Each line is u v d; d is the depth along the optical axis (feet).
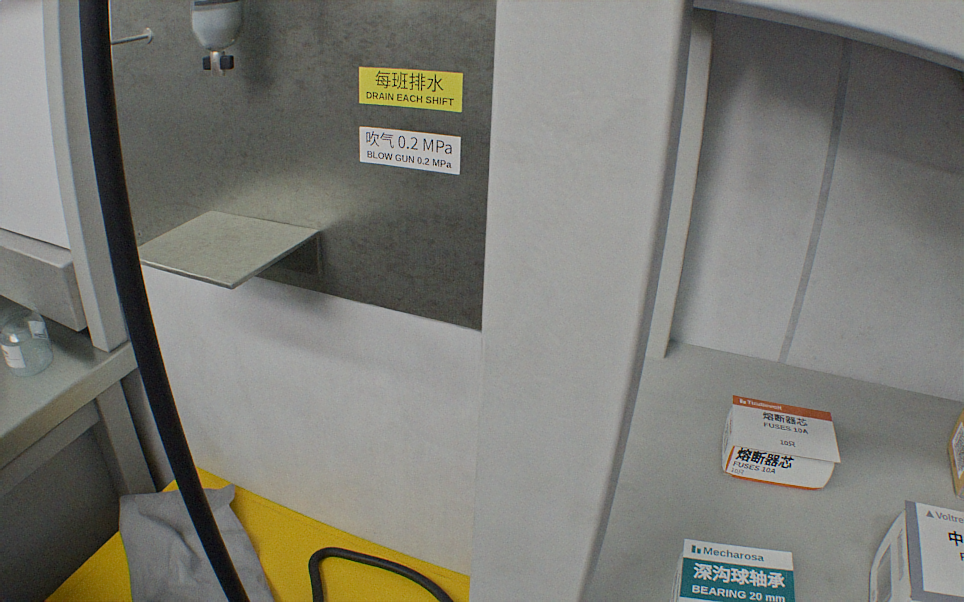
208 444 2.653
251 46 1.707
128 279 0.798
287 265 1.965
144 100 1.950
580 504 0.506
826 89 1.230
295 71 1.690
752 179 1.386
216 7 1.693
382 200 1.760
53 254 2.366
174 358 2.485
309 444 2.355
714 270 1.513
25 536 2.238
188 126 1.919
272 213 1.928
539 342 0.456
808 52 1.213
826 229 1.359
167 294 2.331
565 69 0.370
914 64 1.115
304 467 2.431
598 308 0.428
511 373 0.476
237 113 1.823
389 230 1.793
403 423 2.113
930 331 1.336
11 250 2.427
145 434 2.875
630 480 1.150
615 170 0.385
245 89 1.776
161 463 2.931
